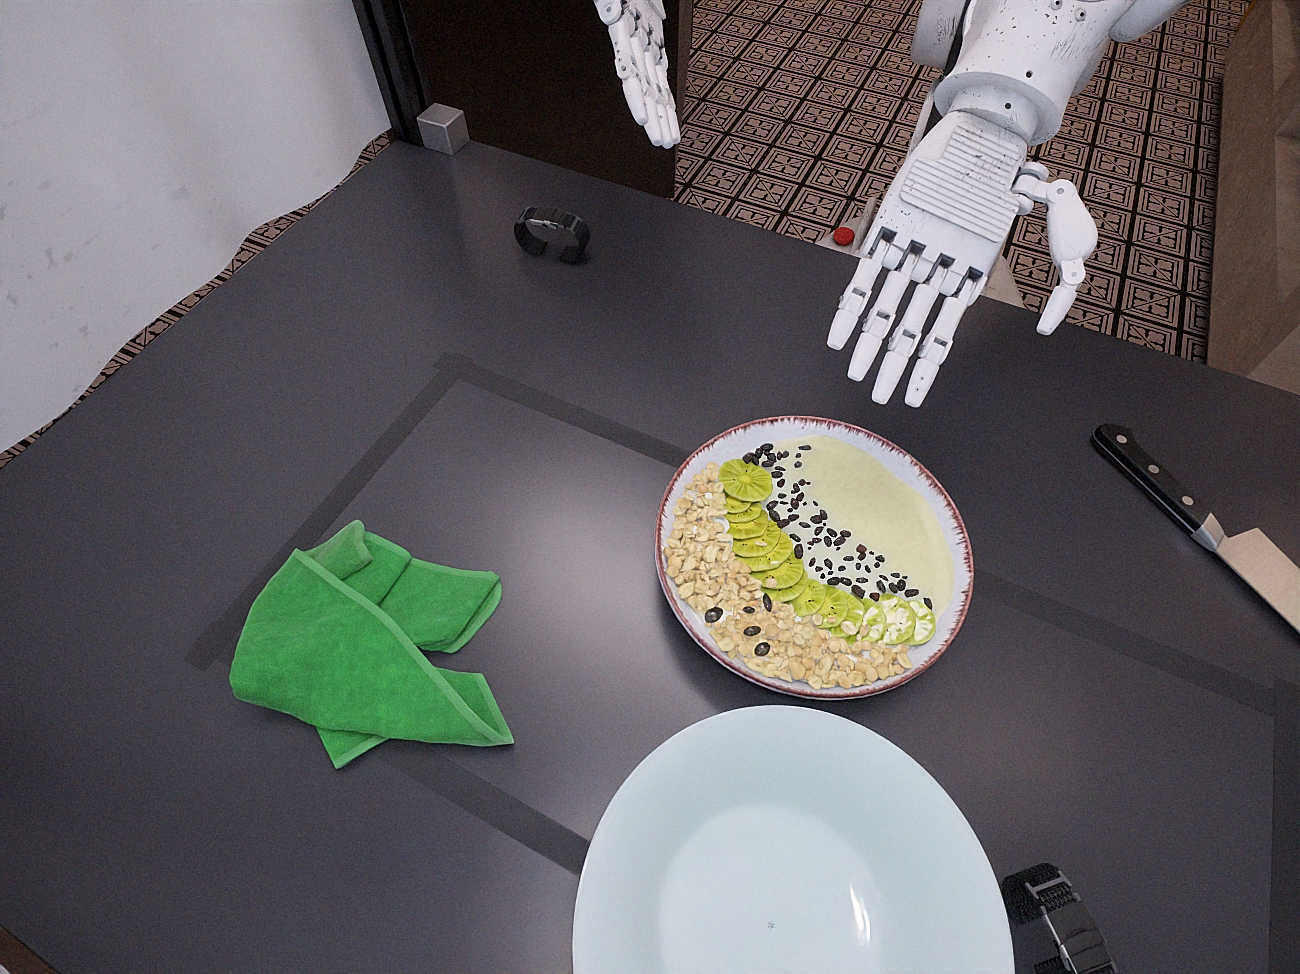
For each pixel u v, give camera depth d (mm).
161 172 611
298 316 664
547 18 1546
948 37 787
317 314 666
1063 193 424
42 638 490
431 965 387
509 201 759
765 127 2285
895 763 371
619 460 573
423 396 610
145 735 454
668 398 609
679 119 1945
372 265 703
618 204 756
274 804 432
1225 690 469
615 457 575
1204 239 1982
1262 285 1505
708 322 659
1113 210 2052
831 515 511
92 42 528
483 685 466
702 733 379
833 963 376
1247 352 1457
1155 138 2259
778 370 626
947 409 602
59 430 591
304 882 409
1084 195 2091
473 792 436
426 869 413
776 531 499
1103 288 1869
